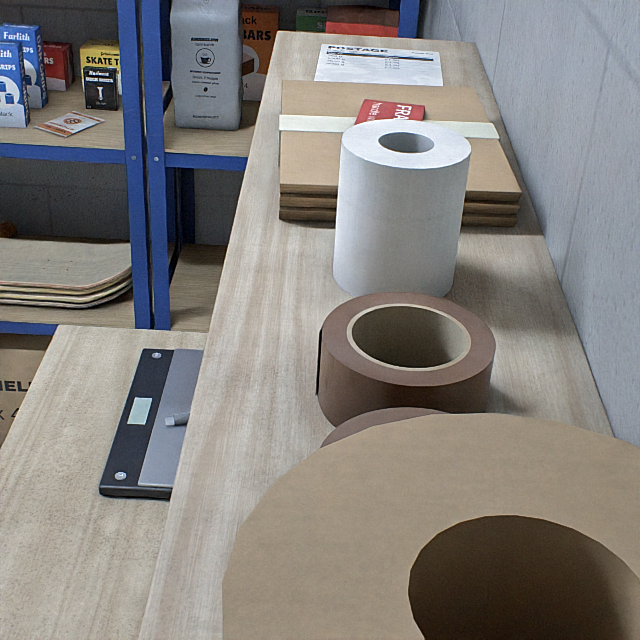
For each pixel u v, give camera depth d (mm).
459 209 713
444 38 1683
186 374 1465
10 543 1193
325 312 716
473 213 841
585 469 286
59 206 2570
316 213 830
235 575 245
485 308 732
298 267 770
